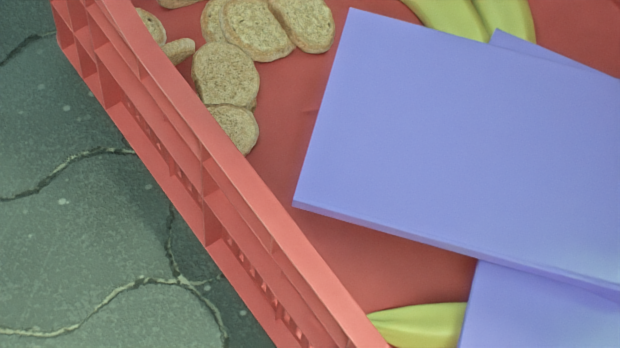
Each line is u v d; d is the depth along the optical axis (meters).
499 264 0.781
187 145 0.791
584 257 0.775
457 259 0.844
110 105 0.903
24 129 0.915
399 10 0.938
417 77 0.843
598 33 0.925
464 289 0.834
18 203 0.887
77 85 0.931
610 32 0.925
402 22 0.868
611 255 0.777
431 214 0.787
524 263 0.771
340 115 0.824
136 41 0.727
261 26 0.911
